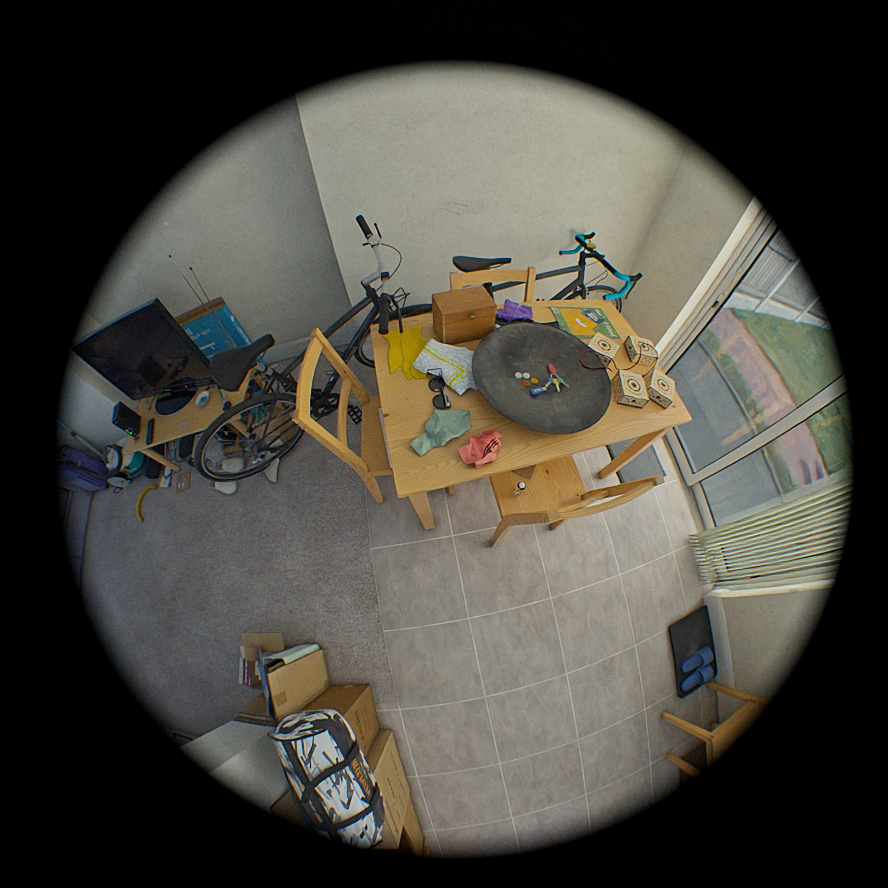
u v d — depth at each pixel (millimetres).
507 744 1024
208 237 959
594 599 1338
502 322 1080
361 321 1641
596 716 1064
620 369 1004
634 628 1259
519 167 903
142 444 1172
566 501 1096
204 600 1250
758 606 885
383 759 807
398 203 1014
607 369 1007
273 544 1425
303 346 1924
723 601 1137
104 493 1464
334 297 1640
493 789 900
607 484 1601
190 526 1428
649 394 944
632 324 1672
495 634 1278
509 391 889
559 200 1068
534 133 741
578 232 1250
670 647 1191
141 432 1207
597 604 1326
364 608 1316
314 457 1643
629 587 1355
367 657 1213
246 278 1291
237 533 1435
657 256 1233
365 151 748
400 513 1523
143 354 936
